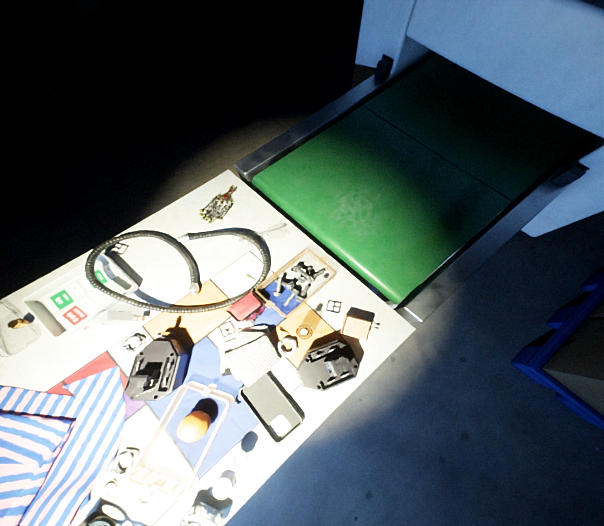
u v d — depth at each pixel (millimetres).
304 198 733
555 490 1069
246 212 720
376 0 768
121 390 562
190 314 619
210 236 676
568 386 1043
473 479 1075
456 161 778
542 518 1041
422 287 661
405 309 618
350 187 747
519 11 589
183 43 1997
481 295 1335
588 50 563
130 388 487
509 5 594
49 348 596
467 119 835
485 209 721
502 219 696
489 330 1274
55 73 1585
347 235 693
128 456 510
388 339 601
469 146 798
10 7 1714
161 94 1821
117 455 526
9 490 510
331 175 761
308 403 555
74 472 516
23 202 1518
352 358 539
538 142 800
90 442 532
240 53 1970
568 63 592
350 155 787
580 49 568
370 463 1088
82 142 1672
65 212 1498
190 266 644
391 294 643
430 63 922
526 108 847
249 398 552
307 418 546
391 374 1202
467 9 644
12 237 1443
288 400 544
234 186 750
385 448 1105
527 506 1051
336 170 768
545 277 1369
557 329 1173
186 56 1952
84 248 1423
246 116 1764
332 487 1062
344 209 721
